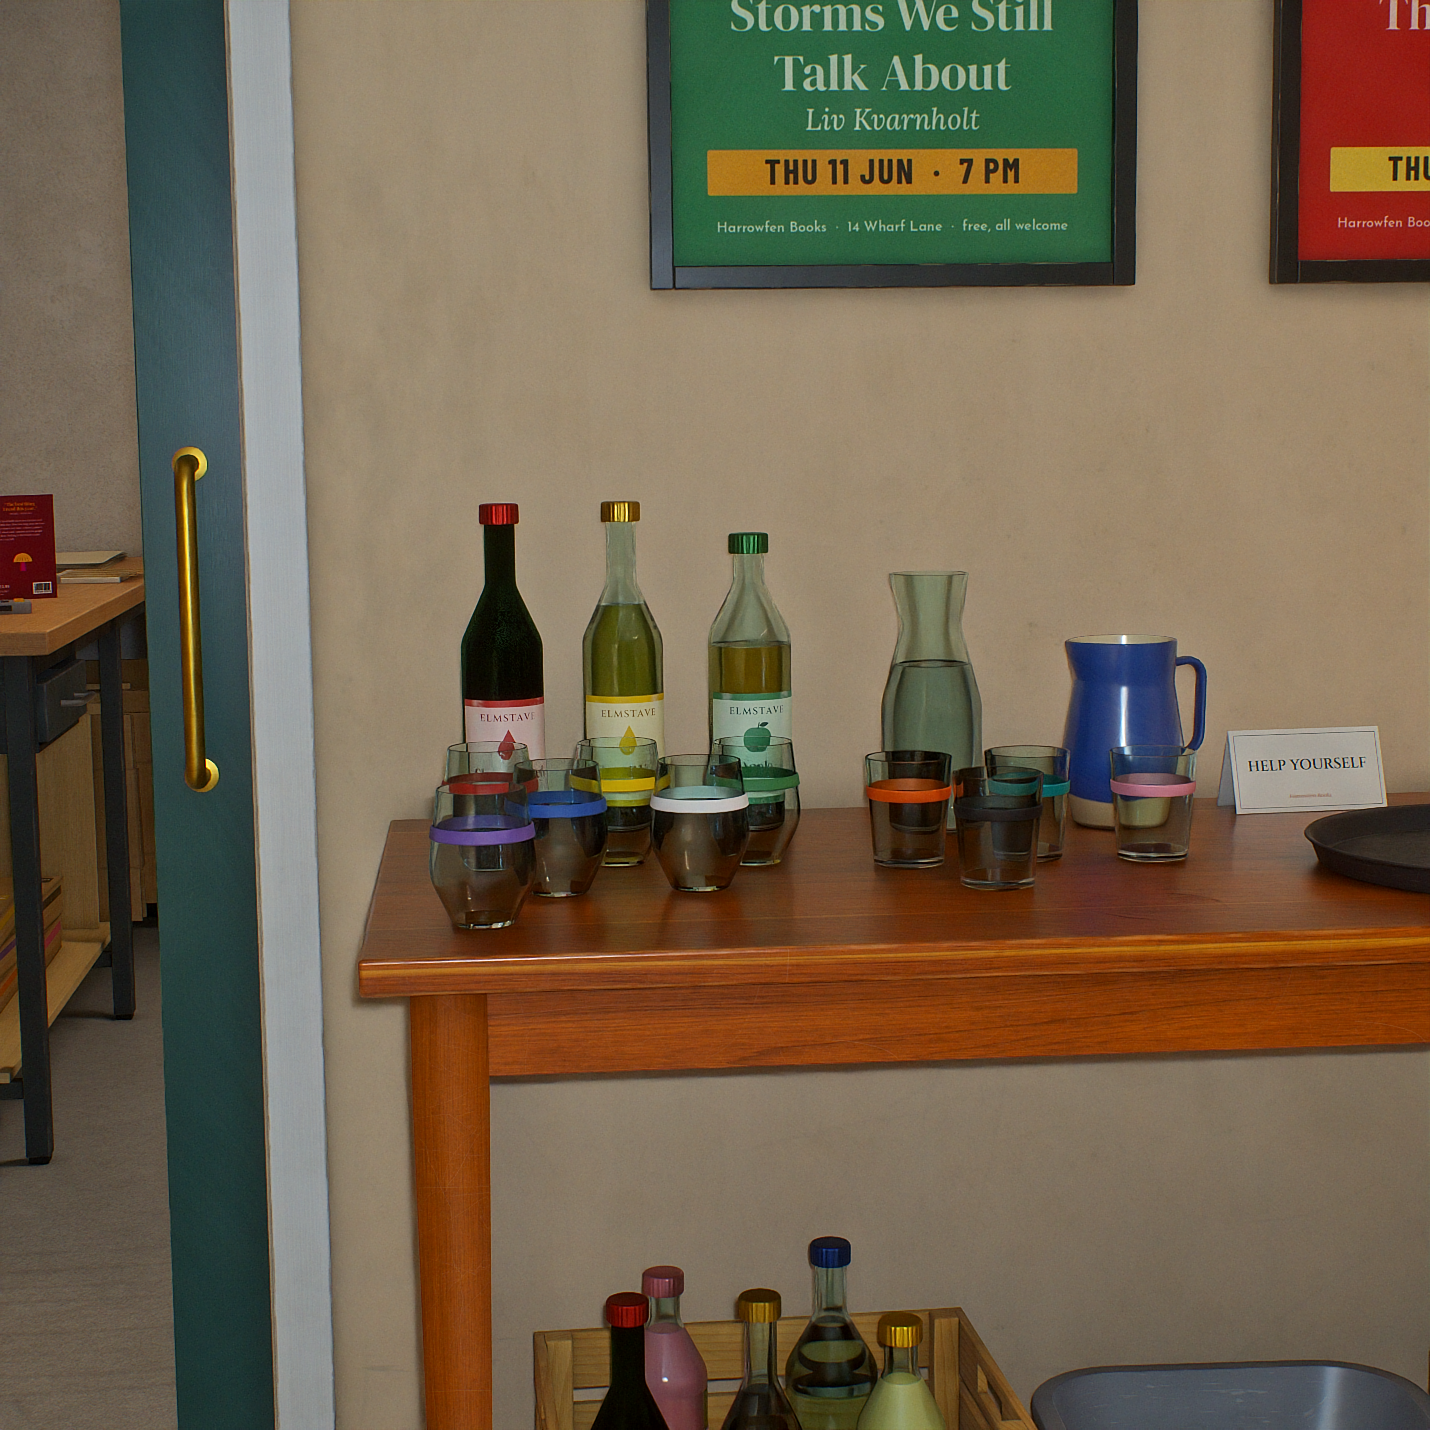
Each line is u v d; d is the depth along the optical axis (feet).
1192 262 7.908
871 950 5.945
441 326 7.726
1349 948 6.050
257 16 7.521
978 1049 6.121
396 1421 8.142
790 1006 6.066
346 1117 8.004
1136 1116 8.238
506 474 7.799
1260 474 8.011
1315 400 7.998
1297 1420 7.669
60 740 17.306
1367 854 6.949
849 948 5.941
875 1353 7.638
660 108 7.633
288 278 7.623
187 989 8.041
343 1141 8.013
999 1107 8.193
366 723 7.856
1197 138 7.862
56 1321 11.388
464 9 7.616
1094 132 7.796
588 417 7.800
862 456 7.891
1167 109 7.842
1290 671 8.100
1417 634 8.122
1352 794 7.796
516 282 7.730
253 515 7.701
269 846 7.830
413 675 7.850
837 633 7.953
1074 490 7.964
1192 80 7.838
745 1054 6.071
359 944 7.940
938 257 7.801
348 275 7.683
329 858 7.898
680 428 7.830
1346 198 7.892
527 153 7.685
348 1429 8.131
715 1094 8.103
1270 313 7.950
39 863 13.638
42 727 13.768
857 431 7.880
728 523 7.879
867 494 7.907
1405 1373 8.432
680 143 7.688
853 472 7.895
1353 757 7.823
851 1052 6.094
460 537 7.811
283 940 7.870
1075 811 7.547
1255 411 7.985
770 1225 8.173
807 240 7.759
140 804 17.607
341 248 7.671
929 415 7.894
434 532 7.802
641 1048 6.046
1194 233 7.898
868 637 7.964
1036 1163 8.228
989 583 7.977
